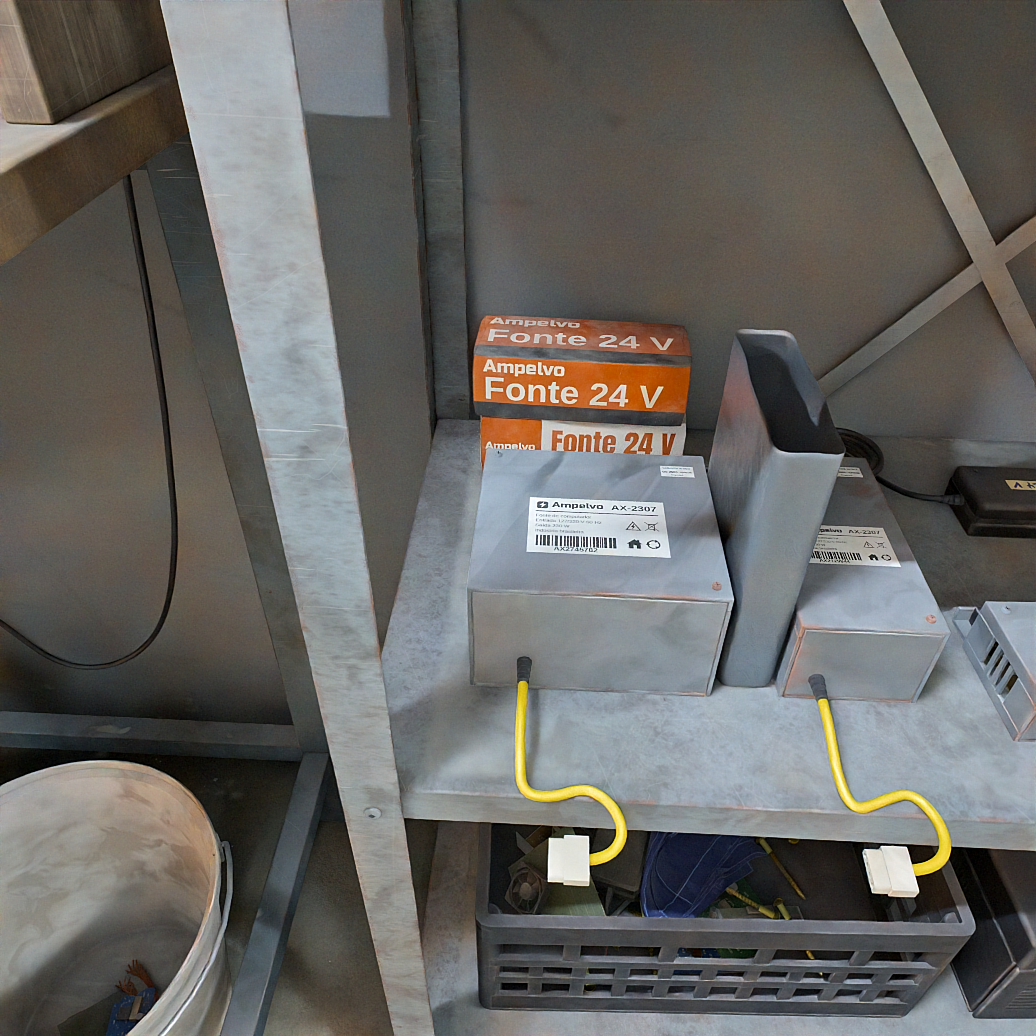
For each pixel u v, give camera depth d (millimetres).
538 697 504
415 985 610
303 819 859
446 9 552
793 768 467
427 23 558
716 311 691
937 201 626
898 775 465
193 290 575
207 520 868
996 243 644
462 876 845
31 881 812
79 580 935
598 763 468
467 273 681
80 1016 833
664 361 615
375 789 445
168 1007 649
